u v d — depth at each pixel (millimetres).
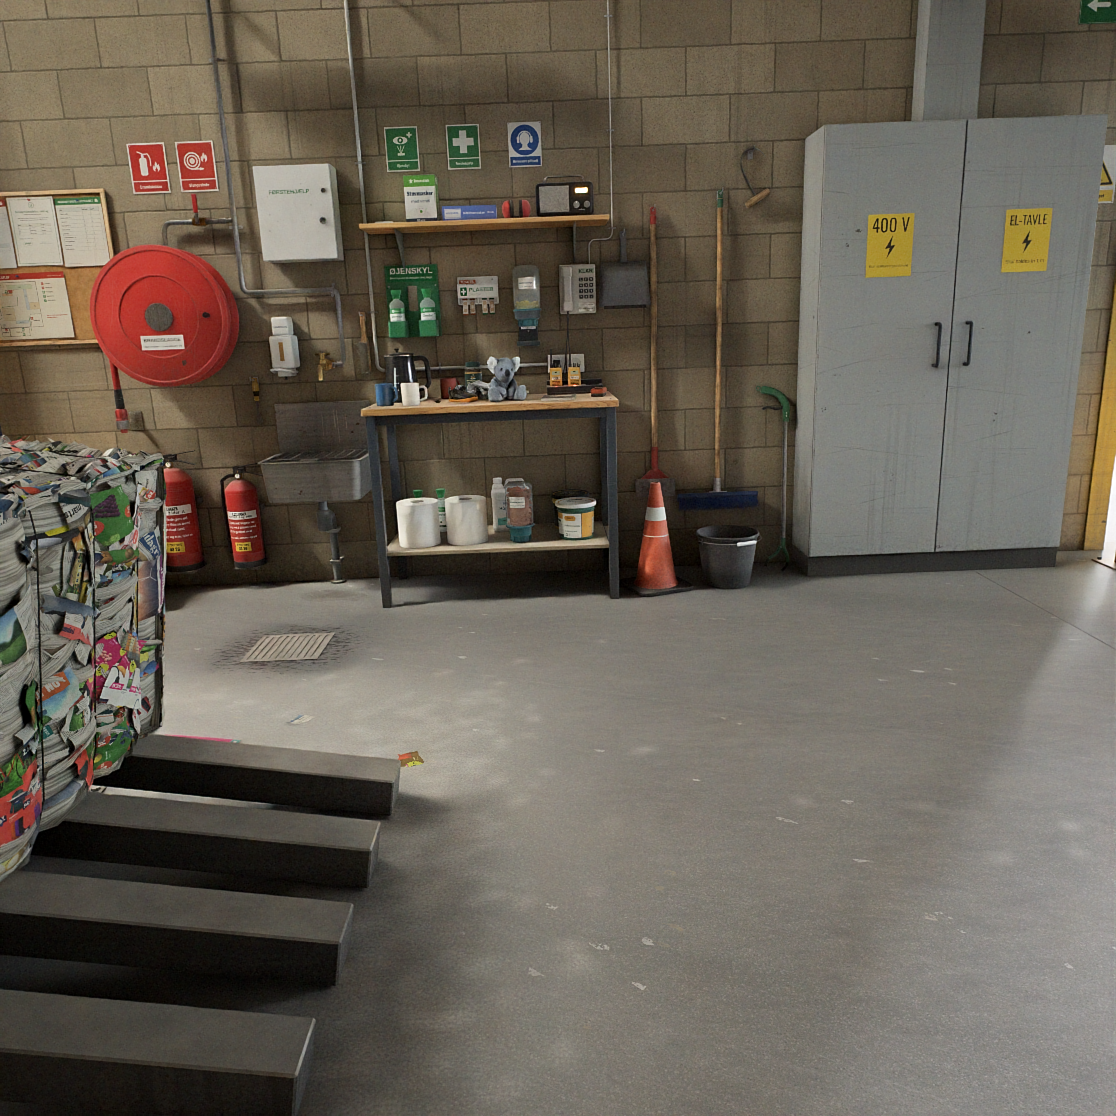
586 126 3939
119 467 1920
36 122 3908
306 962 1630
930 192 3743
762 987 1608
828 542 4129
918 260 3813
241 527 4224
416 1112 1376
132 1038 1359
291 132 3931
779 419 4282
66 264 4045
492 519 4391
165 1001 1630
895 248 3798
